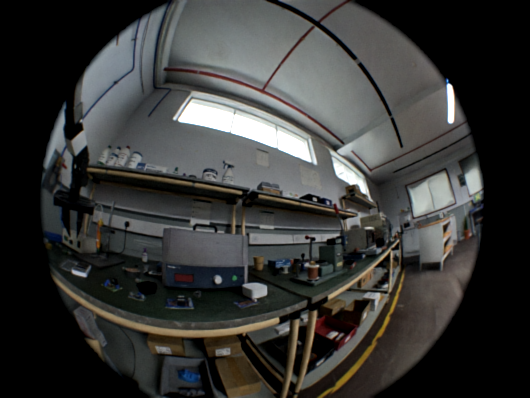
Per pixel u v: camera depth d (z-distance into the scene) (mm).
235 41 673
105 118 369
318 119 1842
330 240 587
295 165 1598
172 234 345
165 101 958
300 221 1385
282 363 387
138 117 774
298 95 1451
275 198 931
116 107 439
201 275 355
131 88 487
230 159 1178
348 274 477
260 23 446
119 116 544
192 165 989
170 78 954
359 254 712
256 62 986
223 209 1030
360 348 385
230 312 238
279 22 421
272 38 650
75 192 80
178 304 212
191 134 1044
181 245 351
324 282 437
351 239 1213
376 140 1971
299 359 399
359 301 805
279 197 955
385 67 513
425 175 2070
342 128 1930
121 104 484
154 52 386
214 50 750
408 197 2783
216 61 911
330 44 583
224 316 216
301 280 476
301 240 1281
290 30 517
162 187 742
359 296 1102
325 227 1575
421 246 1154
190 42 543
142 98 764
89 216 413
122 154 514
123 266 327
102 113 304
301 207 1212
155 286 252
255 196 859
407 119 1105
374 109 1305
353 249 1164
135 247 621
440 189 1478
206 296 314
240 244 452
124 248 530
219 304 274
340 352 365
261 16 347
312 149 1969
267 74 1159
